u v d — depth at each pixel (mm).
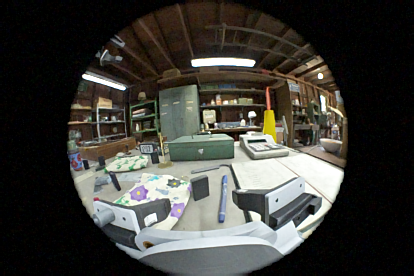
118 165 288
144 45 1261
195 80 2043
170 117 1996
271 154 357
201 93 2167
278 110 2233
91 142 1030
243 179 221
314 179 138
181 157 409
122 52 1143
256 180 207
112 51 978
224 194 180
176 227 109
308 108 2063
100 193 135
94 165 289
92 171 232
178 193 182
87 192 112
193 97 1902
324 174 134
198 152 405
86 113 1026
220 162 382
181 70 2204
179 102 1928
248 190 92
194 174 296
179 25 1007
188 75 1725
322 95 2017
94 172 229
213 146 401
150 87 2387
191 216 135
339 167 126
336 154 208
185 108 1948
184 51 1727
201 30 1193
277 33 765
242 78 1953
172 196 172
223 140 397
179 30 1129
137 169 314
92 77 673
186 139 477
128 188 193
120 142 558
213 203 167
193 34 1280
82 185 125
